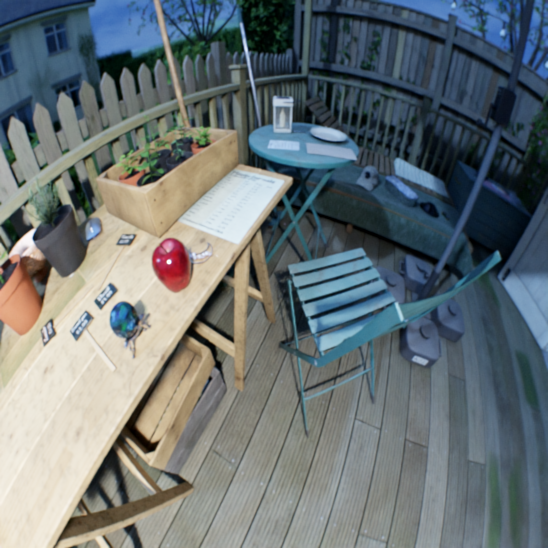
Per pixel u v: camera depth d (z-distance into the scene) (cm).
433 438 75.8
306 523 61.1
